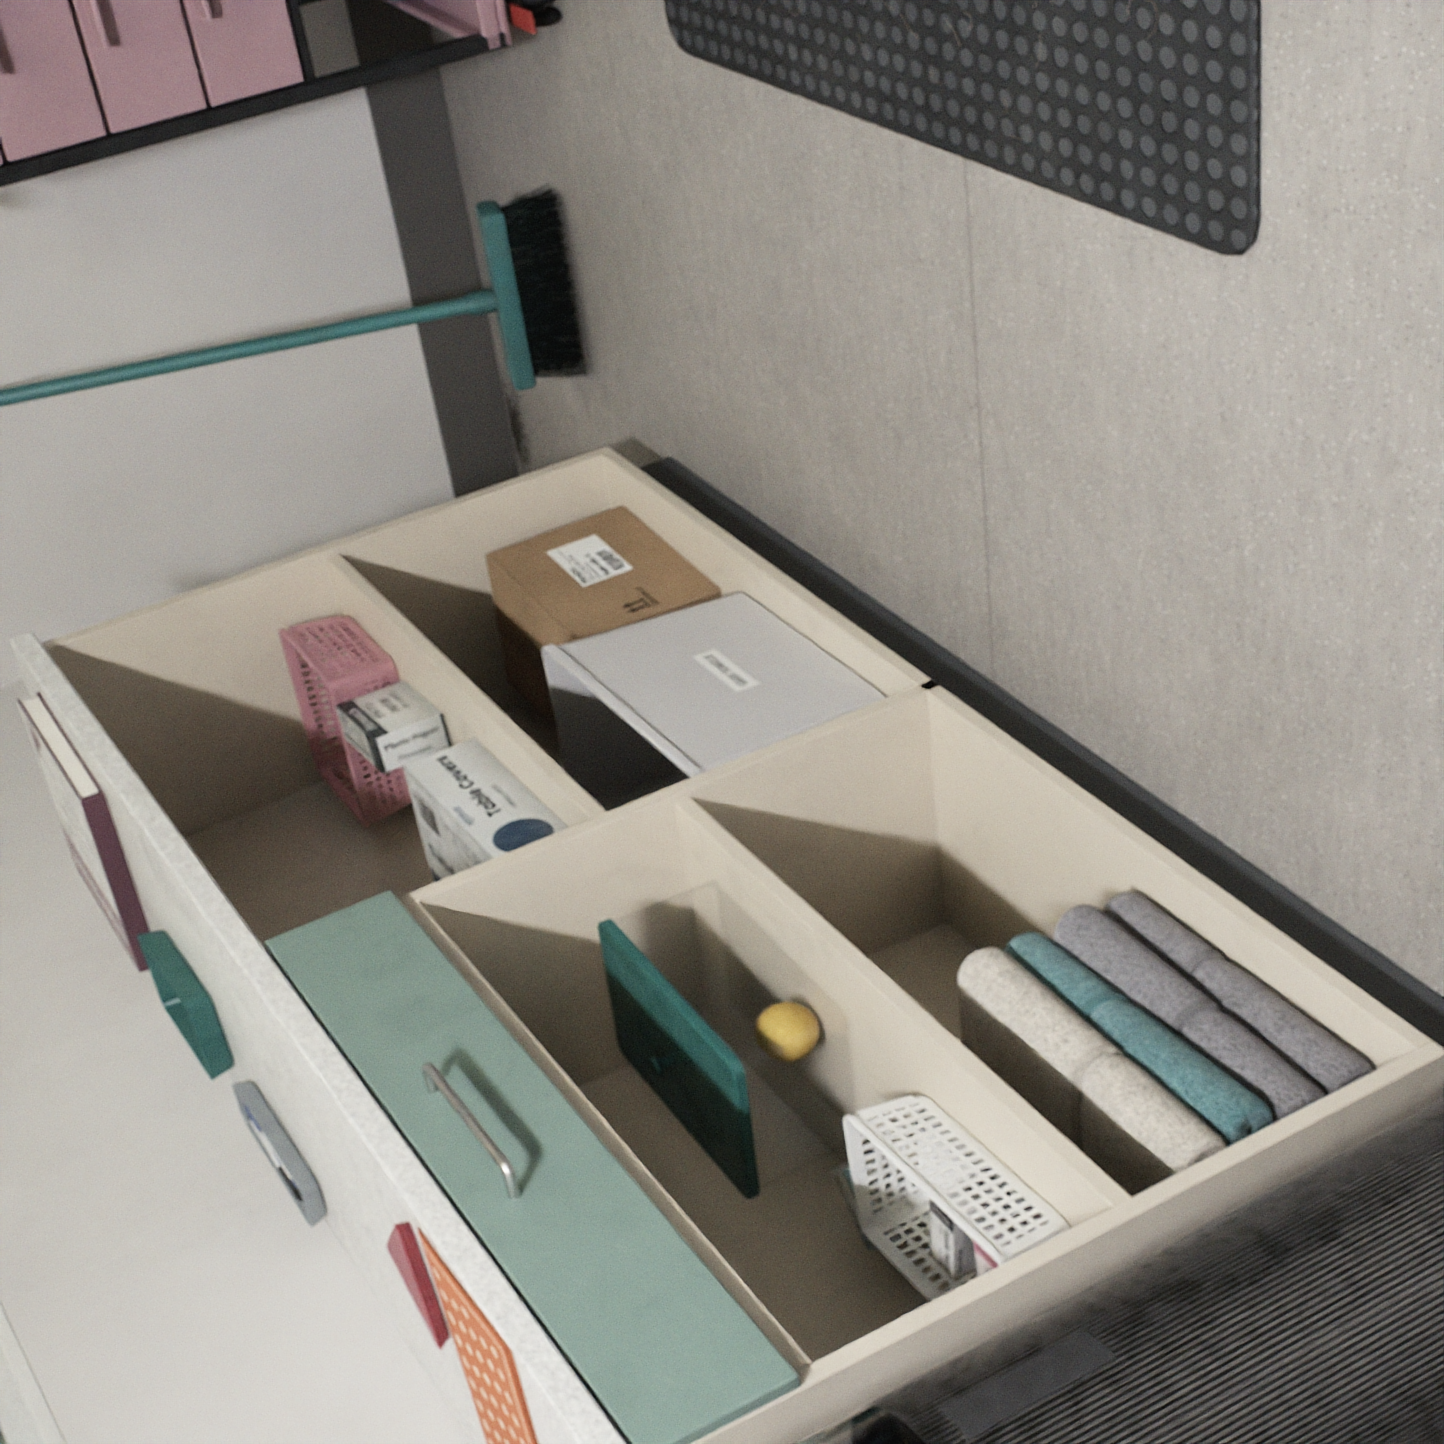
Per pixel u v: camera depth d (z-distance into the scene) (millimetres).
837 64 2292
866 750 2484
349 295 3344
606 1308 1800
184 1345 2297
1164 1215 1861
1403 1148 1761
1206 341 1975
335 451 3461
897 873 2607
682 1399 1719
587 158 2923
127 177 3097
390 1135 1981
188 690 2893
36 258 3091
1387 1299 1668
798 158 2456
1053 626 2394
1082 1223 1839
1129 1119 1999
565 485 3020
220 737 2952
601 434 3265
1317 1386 1612
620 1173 1919
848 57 2269
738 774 2409
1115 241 2029
